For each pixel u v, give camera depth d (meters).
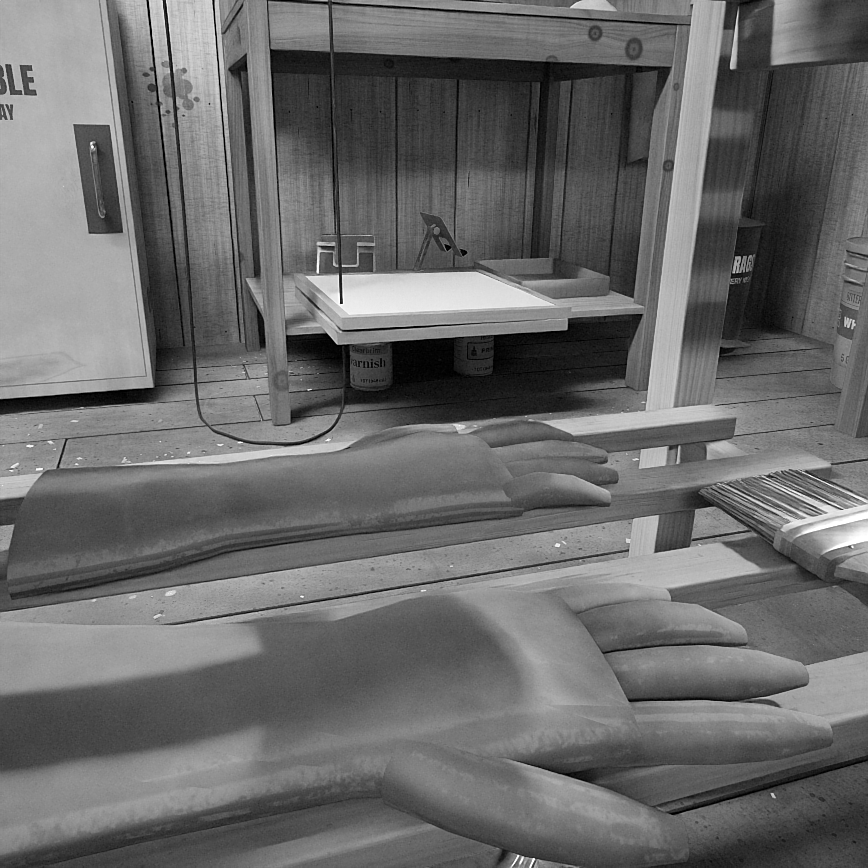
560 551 1.246
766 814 0.770
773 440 1.710
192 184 2.202
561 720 0.246
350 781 0.240
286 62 2.111
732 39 0.527
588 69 2.118
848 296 1.999
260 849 0.234
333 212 2.348
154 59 2.088
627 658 0.281
